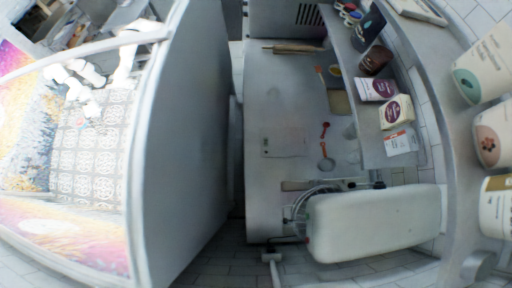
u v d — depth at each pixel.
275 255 0.752
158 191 0.361
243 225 1.556
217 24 0.849
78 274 0.243
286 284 0.522
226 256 0.818
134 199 0.294
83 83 1.511
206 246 0.965
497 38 0.188
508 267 0.168
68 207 0.940
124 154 1.328
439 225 0.450
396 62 0.793
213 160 0.892
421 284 0.343
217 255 0.828
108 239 0.552
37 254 0.245
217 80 0.956
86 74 1.259
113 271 0.323
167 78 0.399
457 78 0.327
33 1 1.036
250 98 1.230
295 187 1.029
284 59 1.316
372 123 0.737
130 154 0.315
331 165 1.117
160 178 0.375
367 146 0.711
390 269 0.508
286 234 0.960
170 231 0.389
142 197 0.299
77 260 0.319
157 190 0.357
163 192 0.383
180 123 0.494
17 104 0.893
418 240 0.440
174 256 0.381
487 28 0.271
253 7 1.056
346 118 1.199
